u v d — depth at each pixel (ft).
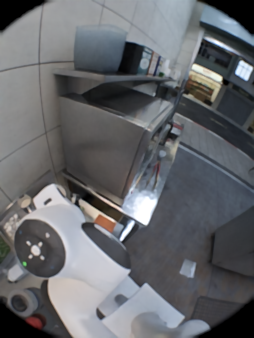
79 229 0.525
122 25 1.551
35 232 0.343
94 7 0.925
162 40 3.185
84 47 1.350
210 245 4.567
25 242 0.324
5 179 1.318
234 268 3.162
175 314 1.269
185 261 4.026
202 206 6.111
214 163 9.508
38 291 0.964
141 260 3.887
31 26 0.611
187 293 3.060
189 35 4.930
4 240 1.132
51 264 0.314
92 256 0.433
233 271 3.609
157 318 1.088
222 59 5.112
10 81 0.838
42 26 0.699
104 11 1.081
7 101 0.931
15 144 1.287
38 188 1.946
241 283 3.110
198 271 3.701
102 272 0.427
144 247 4.256
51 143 1.909
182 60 6.225
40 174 1.972
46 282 0.441
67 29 0.948
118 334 0.968
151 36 2.521
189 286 3.260
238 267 3.008
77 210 0.801
